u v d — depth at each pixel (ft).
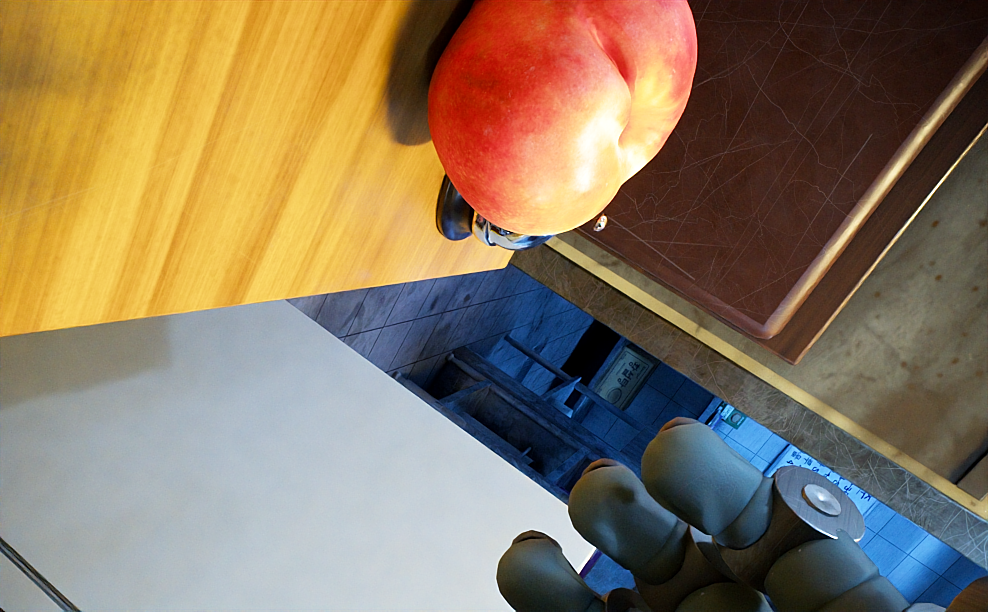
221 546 2.938
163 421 3.111
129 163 0.708
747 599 0.514
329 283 1.126
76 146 0.653
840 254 2.438
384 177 1.070
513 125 0.865
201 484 3.019
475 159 0.911
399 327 8.317
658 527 0.533
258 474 3.015
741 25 2.380
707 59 2.438
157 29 0.646
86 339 3.247
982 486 2.612
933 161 2.348
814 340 2.589
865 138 2.305
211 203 0.826
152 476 3.043
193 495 3.007
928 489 2.694
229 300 0.957
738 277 2.531
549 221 0.951
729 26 2.394
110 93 0.648
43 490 3.056
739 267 2.523
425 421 3.035
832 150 2.347
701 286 2.584
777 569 0.466
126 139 0.689
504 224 0.982
